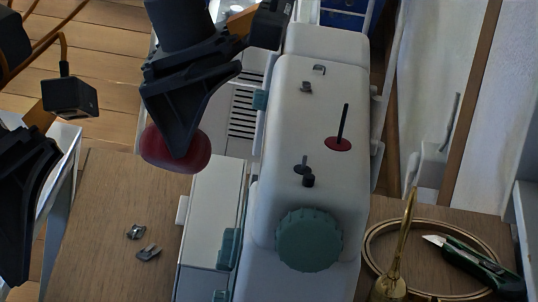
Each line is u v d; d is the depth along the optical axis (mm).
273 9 1524
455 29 3028
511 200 1424
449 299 1894
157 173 2049
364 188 1545
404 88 3710
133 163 2060
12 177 1339
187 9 1536
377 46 4216
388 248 1986
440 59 3169
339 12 3879
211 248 1769
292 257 1525
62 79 1302
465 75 2805
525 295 1902
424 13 3567
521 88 2259
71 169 2089
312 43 1796
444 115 2981
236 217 1833
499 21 2542
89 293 1804
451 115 2842
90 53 3918
